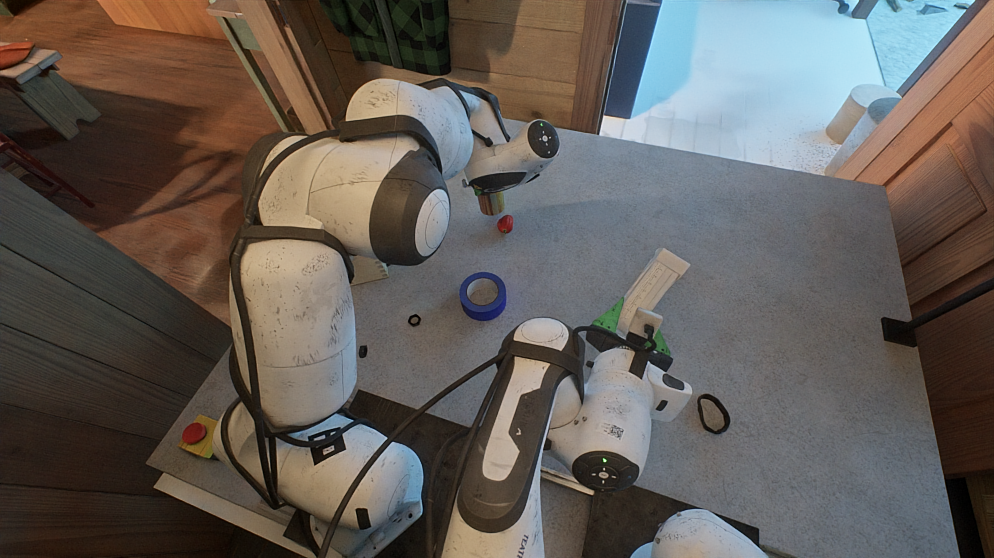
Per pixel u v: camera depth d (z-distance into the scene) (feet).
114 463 3.289
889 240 3.487
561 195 3.922
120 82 9.655
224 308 6.234
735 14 10.066
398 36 4.533
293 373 1.206
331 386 1.314
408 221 1.165
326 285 1.165
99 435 3.178
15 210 2.681
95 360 3.169
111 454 3.267
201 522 4.173
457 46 4.829
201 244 6.924
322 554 1.108
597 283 3.387
